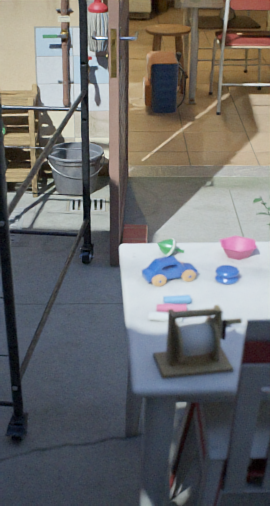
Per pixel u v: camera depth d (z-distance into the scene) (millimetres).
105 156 4591
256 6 5220
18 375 2668
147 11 7751
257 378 1725
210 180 4614
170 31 5696
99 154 4340
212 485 1952
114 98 3392
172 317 1883
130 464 2677
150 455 2015
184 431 2360
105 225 4139
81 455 2713
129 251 2449
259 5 5216
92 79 4379
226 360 1966
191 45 5530
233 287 2276
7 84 4389
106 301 3534
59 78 4373
